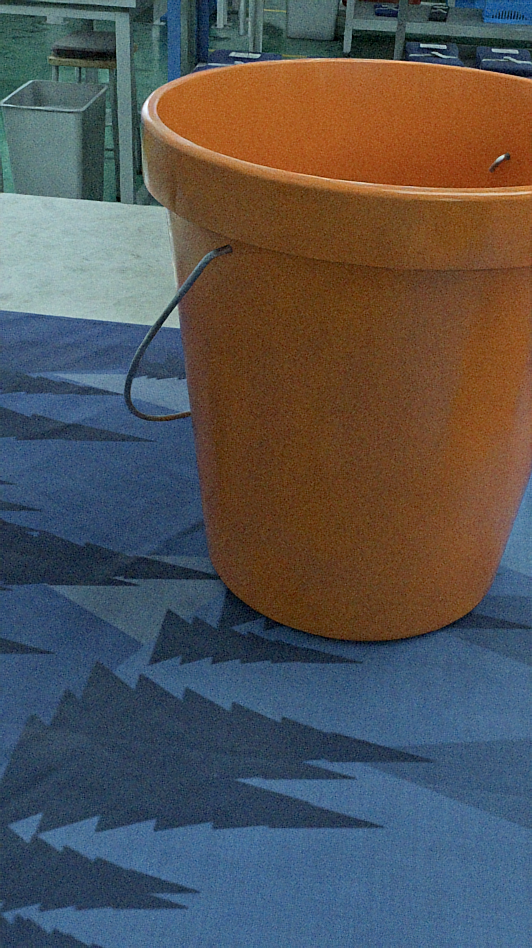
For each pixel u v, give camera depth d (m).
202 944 0.455
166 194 0.508
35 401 0.847
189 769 0.536
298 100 0.658
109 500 0.735
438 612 0.615
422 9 6.213
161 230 1.189
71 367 0.899
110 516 0.719
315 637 0.624
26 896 0.471
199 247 0.519
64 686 0.582
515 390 0.530
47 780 0.527
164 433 0.814
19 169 3.255
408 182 0.684
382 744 0.556
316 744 0.554
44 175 3.256
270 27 6.626
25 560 0.674
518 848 0.504
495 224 0.451
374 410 0.516
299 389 0.520
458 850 0.501
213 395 0.567
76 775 0.530
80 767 0.534
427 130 0.669
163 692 0.581
